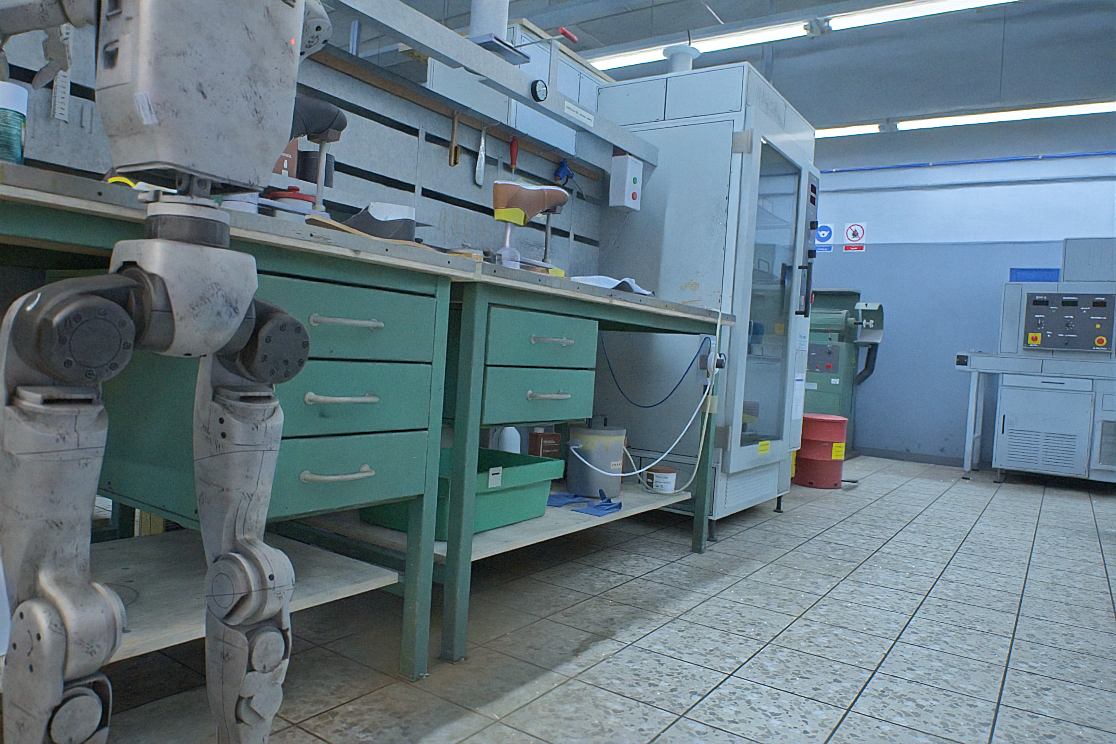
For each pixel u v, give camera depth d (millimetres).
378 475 1389
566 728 1362
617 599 2115
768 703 1515
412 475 1462
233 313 853
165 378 1206
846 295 6105
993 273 5707
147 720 1278
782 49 6652
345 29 7266
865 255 6236
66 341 718
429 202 2217
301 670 1523
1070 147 5435
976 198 5779
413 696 1446
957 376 5835
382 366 1379
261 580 934
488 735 1318
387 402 1396
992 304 5708
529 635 1802
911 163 6046
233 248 1129
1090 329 4682
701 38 4500
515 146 2465
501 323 1655
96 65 800
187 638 1163
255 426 950
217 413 938
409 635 1515
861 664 1748
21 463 737
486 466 2294
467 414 1597
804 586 2356
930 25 5976
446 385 1687
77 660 736
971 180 5800
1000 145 5691
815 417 4337
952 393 5853
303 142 1846
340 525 1886
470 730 1331
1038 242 5539
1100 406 4706
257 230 1116
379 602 1955
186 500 1166
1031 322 4865
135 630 1141
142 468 1242
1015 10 5640
